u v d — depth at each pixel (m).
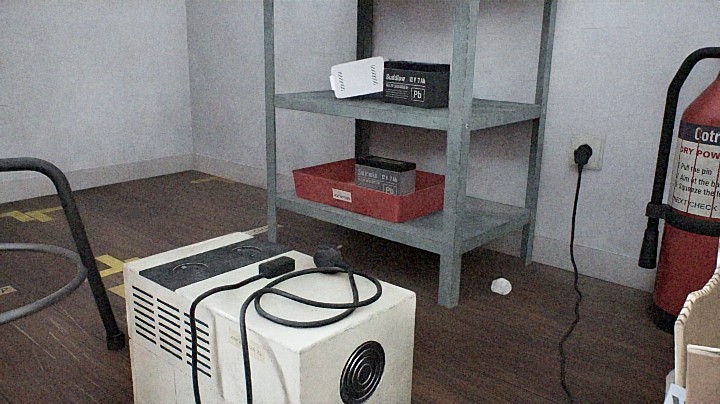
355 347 0.697
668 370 1.088
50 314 1.245
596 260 1.483
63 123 2.110
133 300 0.843
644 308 1.334
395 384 0.777
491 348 1.150
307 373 0.642
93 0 2.107
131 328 0.865
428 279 1.464
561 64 1.462
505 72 1.559
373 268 1.524
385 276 1.476
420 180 1.631
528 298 1.371
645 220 1.403
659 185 1.225
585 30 1.411
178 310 0.768
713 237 1.135
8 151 1.995
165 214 1.922
